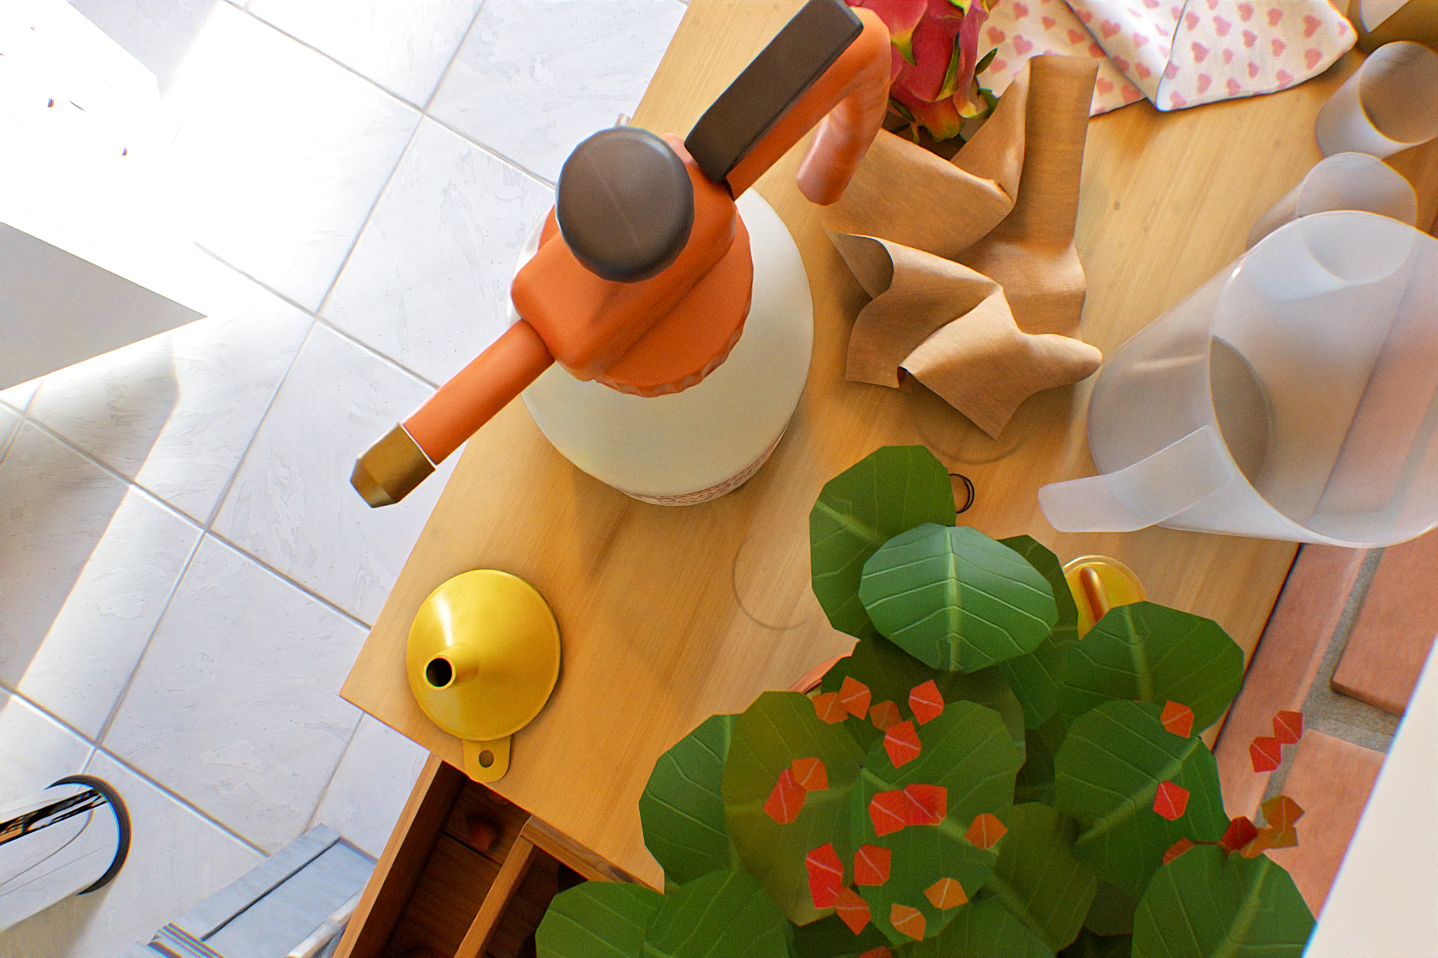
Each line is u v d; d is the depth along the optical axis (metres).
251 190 1.407
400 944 0.944
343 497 1.369
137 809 1.333
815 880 0.219
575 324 0.281
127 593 1.358
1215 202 0.529
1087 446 0.518
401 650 0.510
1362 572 0.461
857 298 0.525
